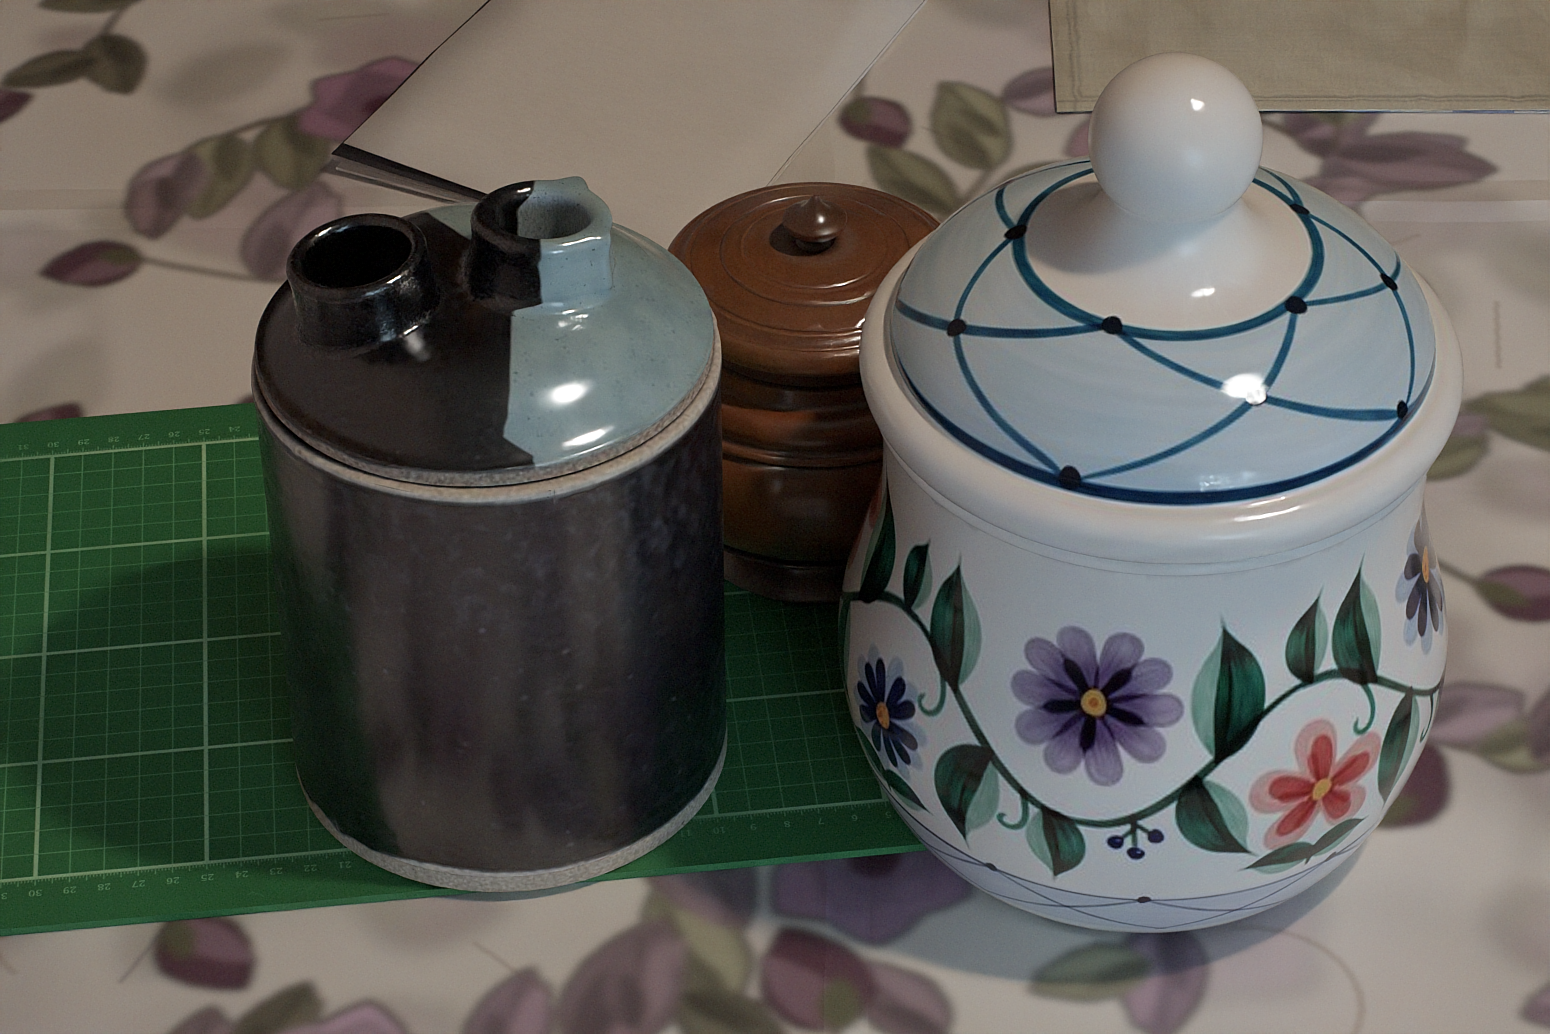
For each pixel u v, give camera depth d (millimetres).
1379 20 1505
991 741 1081
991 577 1059
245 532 1279
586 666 1100
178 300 1383
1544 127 1451
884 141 1451
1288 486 1027
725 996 1120
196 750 1199
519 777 1119
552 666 1095
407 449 1057
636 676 1114
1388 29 1500
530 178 1424
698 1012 1115
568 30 1497
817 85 1475
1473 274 1381
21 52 1509
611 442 1061
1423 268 1384
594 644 1096
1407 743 1106
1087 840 1084
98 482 1300
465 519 1058
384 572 1077
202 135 1463
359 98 1480
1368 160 1436
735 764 1190
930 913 1144
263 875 1156
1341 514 1030
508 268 1072
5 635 1241
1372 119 1457
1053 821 1083
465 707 1102
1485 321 1360
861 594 1120
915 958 1130
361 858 1161
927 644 1088
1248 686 1063
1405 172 1430
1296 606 1054
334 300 1061
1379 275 1064
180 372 1350
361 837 1154
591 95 1463
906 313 1071
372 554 1074
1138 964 1127
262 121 1469
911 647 1094
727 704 1211
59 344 1364
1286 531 1024
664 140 1444
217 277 1393
